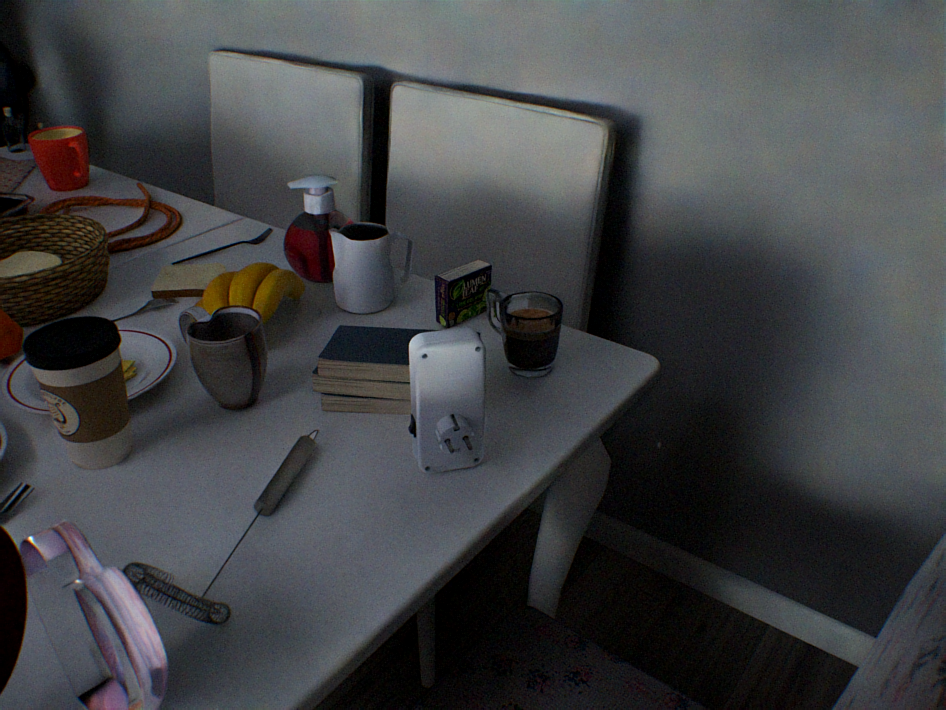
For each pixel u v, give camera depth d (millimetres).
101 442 847
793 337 1384
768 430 1487
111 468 866
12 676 635
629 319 1575
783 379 1428
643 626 1646
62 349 798
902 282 1238
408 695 1500
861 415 1366
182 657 657
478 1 1489
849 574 1504
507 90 1531
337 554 761
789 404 1440
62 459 878
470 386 822
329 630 684
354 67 1739
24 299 1103
